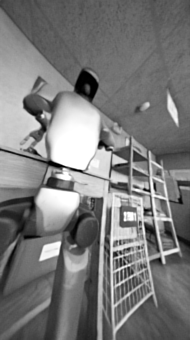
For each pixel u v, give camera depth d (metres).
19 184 0.416
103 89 1.412
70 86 1.417
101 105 1.669
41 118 0.488
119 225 0.801
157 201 2.627
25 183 0.429
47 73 1.220
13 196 0.822
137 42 1.013
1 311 0.470
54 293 0.265
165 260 1.392
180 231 2.343
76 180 0.591
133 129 2.118
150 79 1.238
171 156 2.845
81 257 0.272
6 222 0.181
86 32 1.010
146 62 1.116
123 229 0.813
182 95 1.376
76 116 0.277
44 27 1.056
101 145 0.556
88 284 0.630
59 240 0.643
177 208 2.450
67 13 0.964
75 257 0.260
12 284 0.514
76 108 0.283
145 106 1.517
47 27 1.050
